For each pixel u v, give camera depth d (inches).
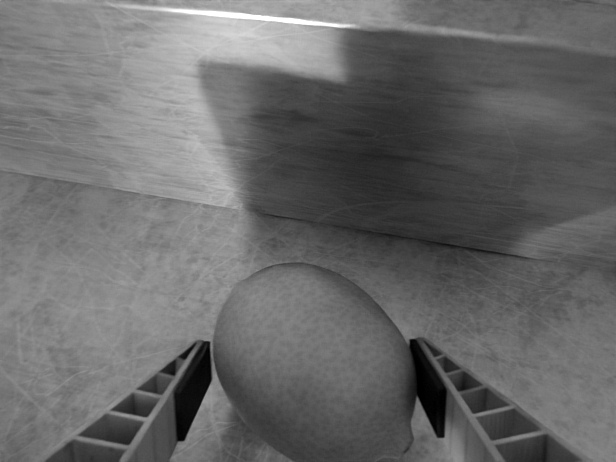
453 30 3.97
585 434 5.82
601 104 4.24
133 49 4.95
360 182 6.24
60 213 7.94
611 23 3.91
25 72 5.70
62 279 7.30
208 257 7.37
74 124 6.52
